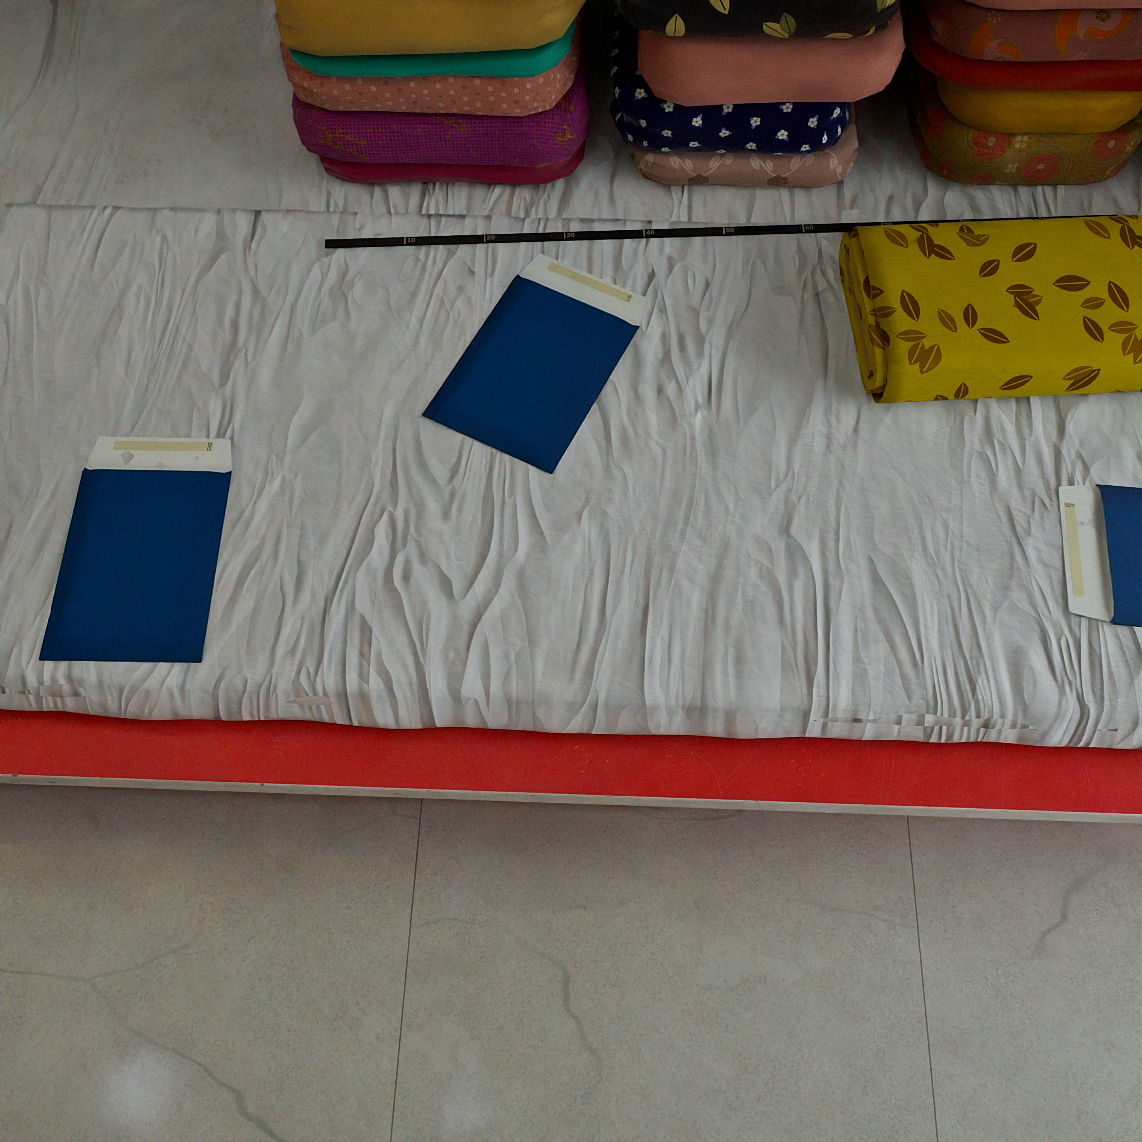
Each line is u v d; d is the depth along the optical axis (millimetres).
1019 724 1128
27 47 1520
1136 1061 1251
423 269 1355
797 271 1349
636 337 1309
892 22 1232
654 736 1176
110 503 1212
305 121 1321
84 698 1149
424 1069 1250
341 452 1244
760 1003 1278
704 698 1123
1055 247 1279
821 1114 1230
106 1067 1252
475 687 1130
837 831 1361
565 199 1402
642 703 1125
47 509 1217
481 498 1218
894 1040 1261
